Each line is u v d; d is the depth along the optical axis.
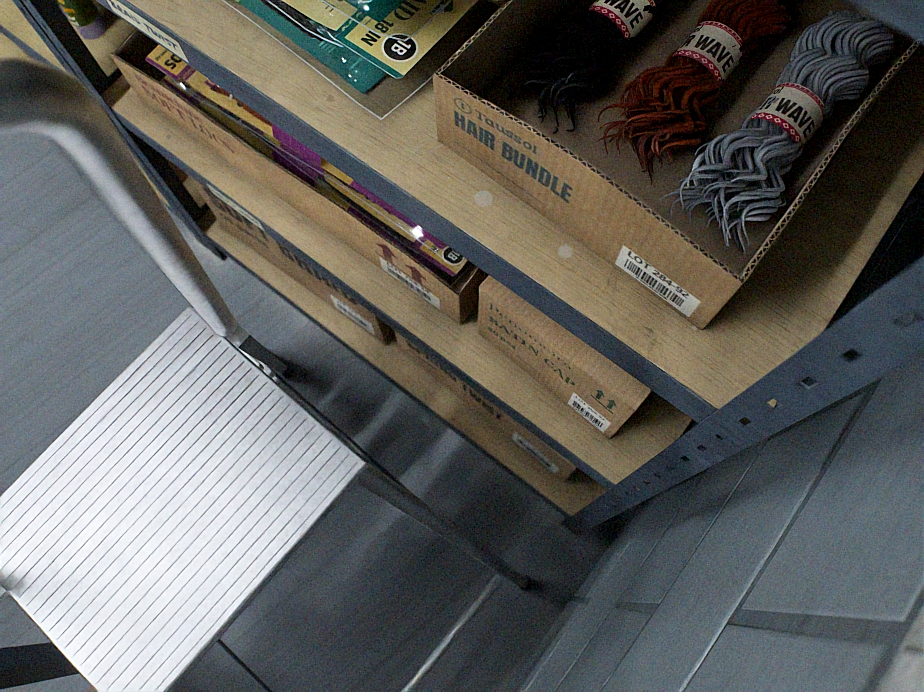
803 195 0.470
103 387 1.520
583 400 0.859
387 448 1.468
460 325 0.964
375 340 1.405
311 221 1.018
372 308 0.994
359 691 1.322
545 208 0.552
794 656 0.381
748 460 0.801
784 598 0.451
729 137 0.539
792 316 0.536
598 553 1.394
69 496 0.670
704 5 0.627
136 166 0.319
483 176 0.578
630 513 1.417
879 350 0.333
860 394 0.583
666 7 0.626
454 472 1.450
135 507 0.667
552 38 0.577
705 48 0.563
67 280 1.602
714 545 0.687
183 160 1.055
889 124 0.589
